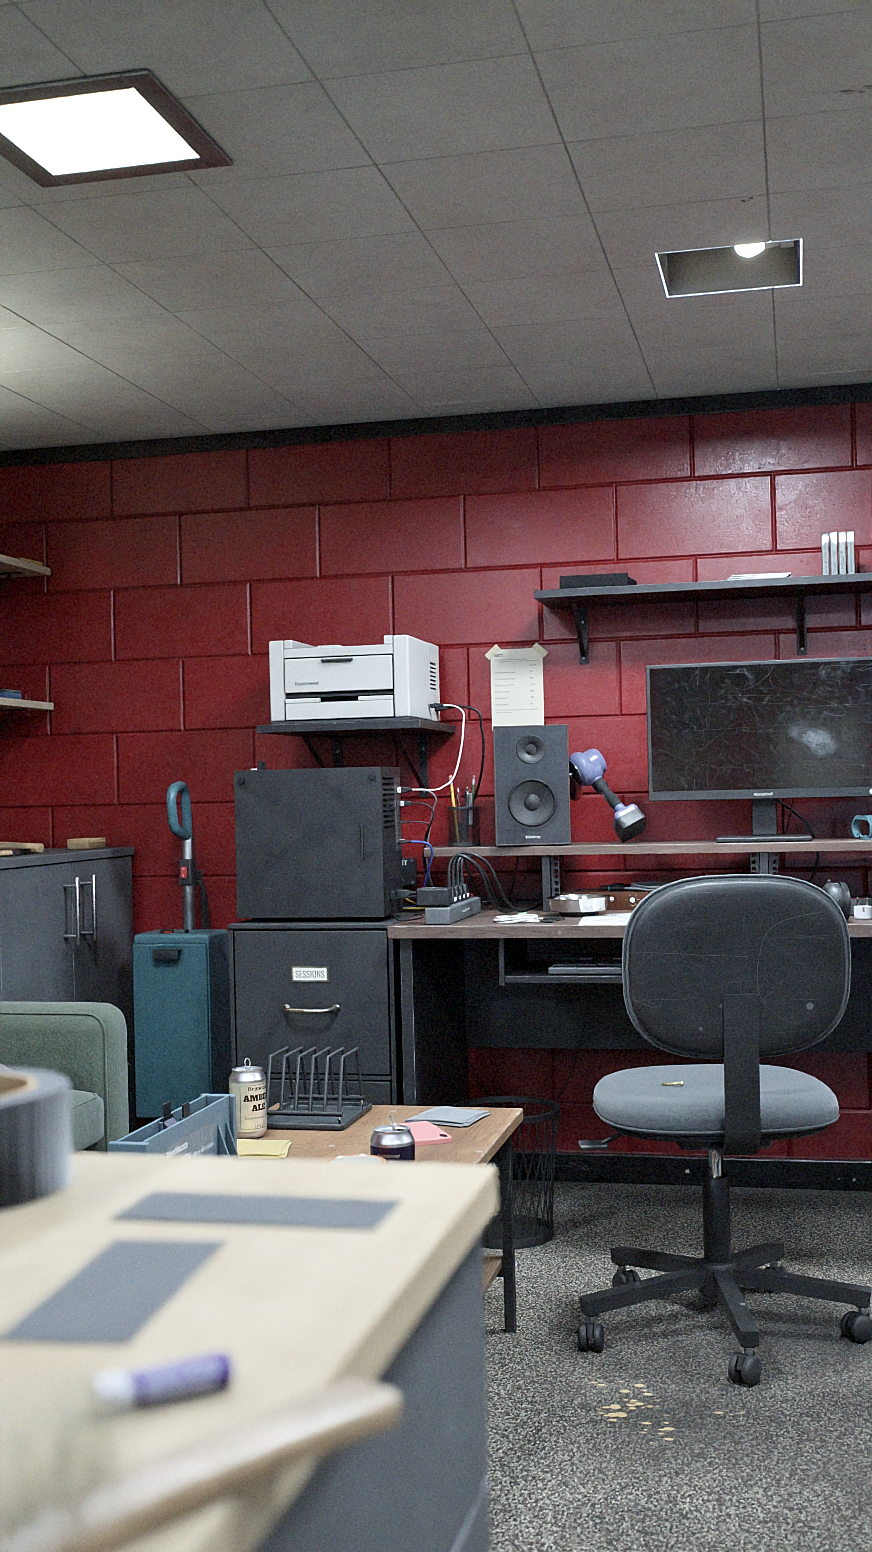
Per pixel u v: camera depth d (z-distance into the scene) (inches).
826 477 155.09
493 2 77.90
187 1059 157.49
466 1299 28.07
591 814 160.21
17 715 174.57
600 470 160.10
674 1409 101.09
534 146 95.53
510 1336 115.33
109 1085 130.83
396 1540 23.01
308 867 142.66
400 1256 24.13
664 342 138.28
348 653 150.46
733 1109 105.51
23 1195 27.65
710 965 105.71
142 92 86.33
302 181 100.01
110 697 172.09
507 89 87.64
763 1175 155.97
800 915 105.50
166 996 158.02
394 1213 26.61
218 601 169.31
